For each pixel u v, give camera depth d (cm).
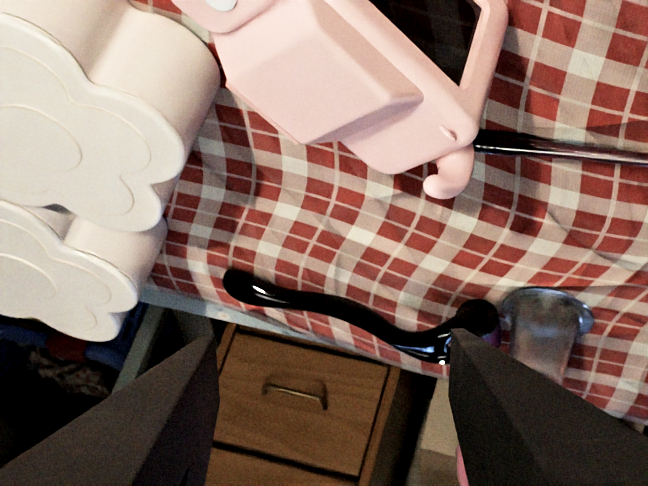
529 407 10.7
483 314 46.9
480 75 30.9
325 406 178.6
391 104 28.8
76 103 37.1
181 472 11.3
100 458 9.8
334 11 27.8
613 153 37.0
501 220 43.0
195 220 49.9
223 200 47.7
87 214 43.4
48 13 35.0
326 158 42.8
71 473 9.6
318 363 184.5
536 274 45.5
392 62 28.8
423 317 51.3
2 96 38.0
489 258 45.5
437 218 44.1
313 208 46.2
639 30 32.8
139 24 37.9
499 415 10.9
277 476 173.2
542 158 39.1
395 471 213.3
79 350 180.2
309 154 42.9
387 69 28.6
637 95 35.1
